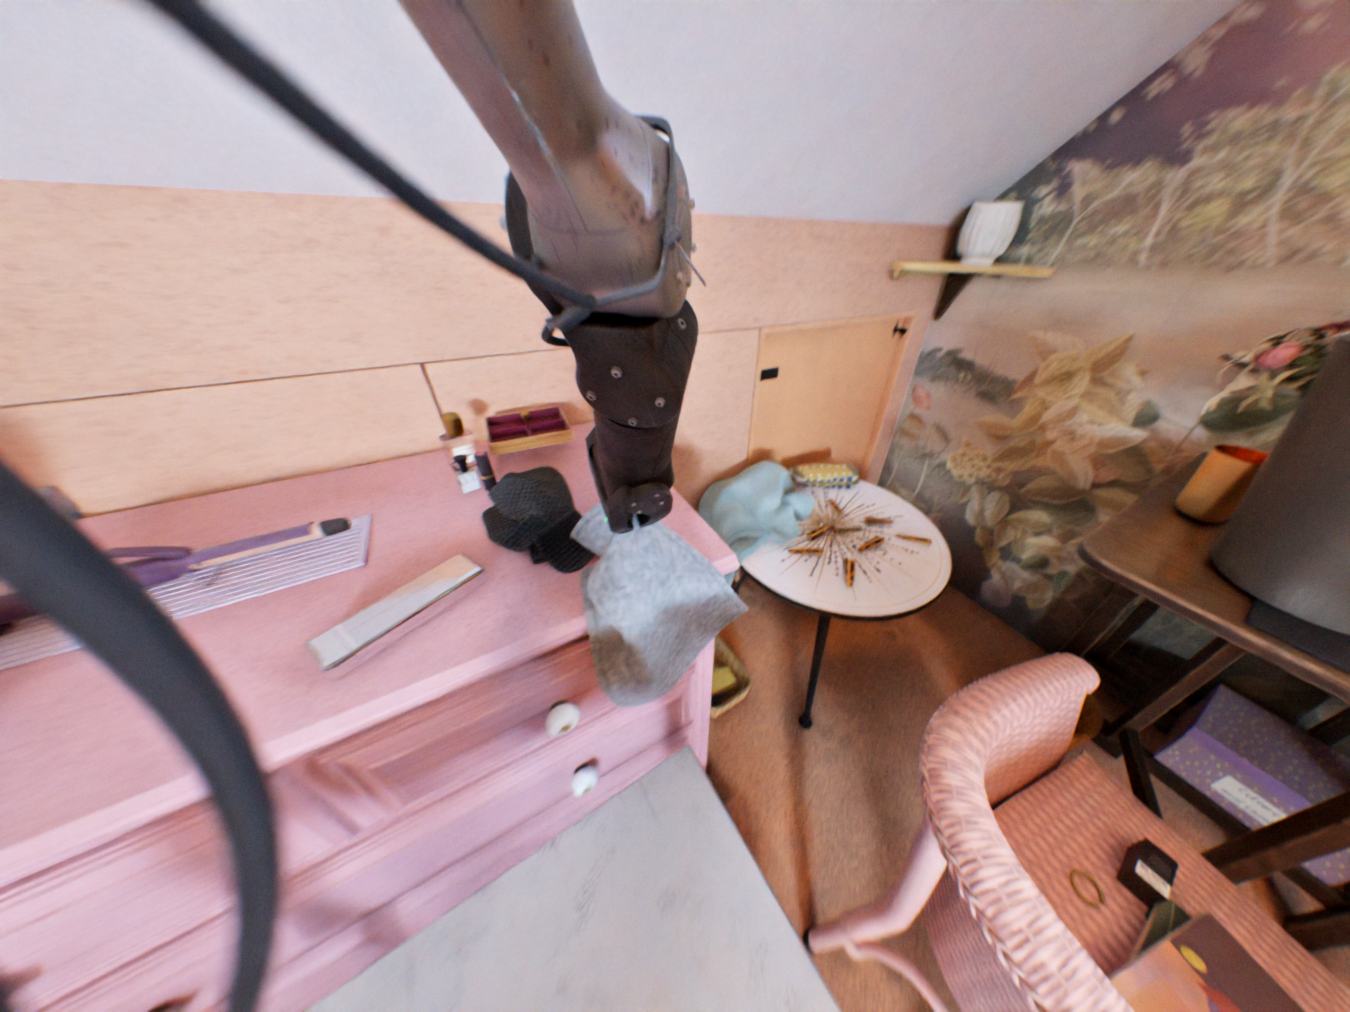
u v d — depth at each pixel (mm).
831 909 793
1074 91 798
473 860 579
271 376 594
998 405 1225
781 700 1143
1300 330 752
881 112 696
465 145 530
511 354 744
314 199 530
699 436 1072
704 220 800
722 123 619
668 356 219
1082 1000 277
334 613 432
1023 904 318
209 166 463
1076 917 500
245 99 418
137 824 293
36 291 460
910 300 1232
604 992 210
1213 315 834
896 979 721
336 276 576
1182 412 907
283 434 634
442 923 229
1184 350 880
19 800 289
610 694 513
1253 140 742
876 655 1272
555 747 542
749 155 693
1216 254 810
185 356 541
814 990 212
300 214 531
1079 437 1077
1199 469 639
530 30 95
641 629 438
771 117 636
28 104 374
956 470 1392
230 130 438
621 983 212
